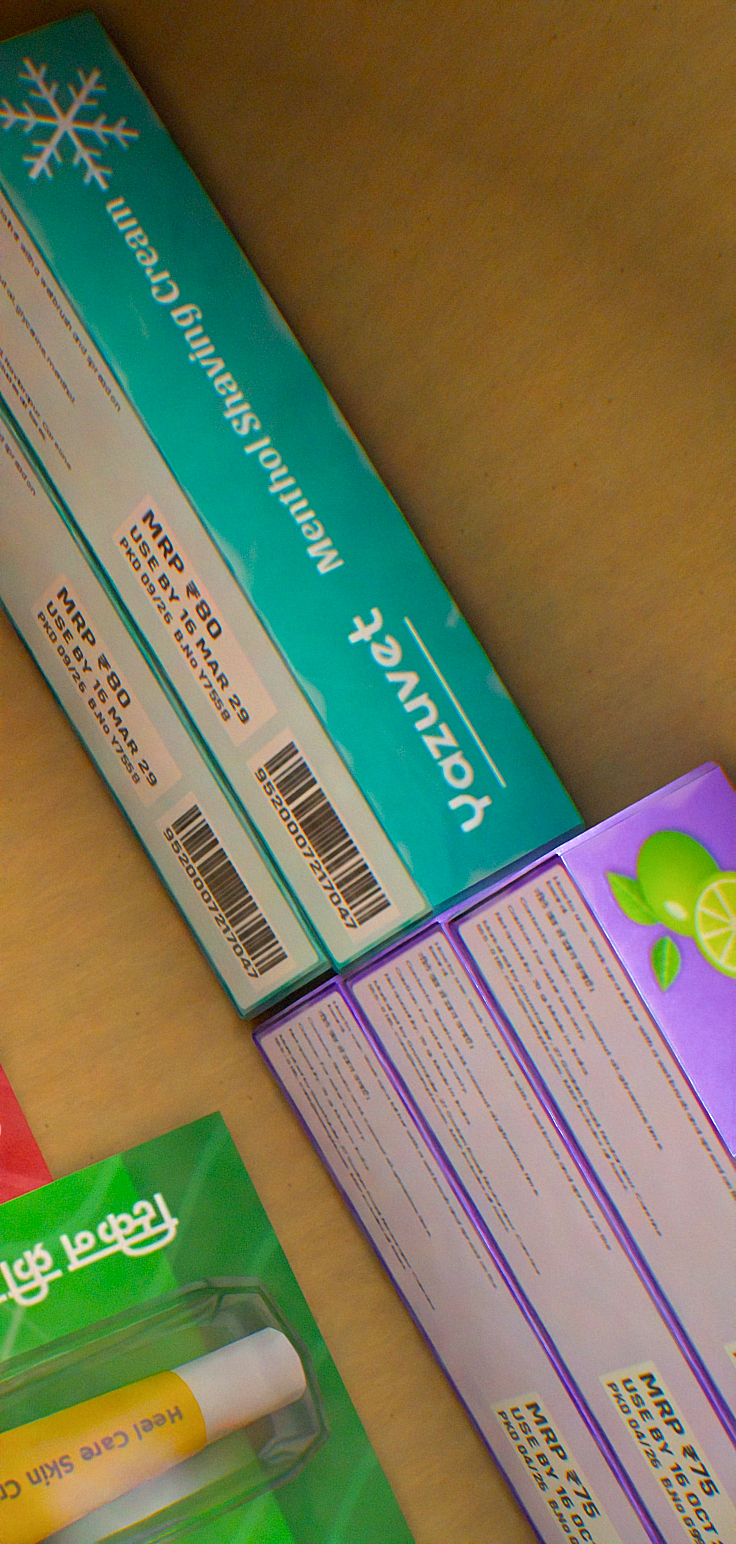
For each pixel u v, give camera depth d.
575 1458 0.509
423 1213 0.515
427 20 0.428
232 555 0.472
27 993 0.533
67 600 0.521
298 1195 0.540
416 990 0.485
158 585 0.493
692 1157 0.441
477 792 0.476
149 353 0.476
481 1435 0.536
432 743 0.475
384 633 0.477
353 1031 0.508
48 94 0.482
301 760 0.482
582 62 0.404
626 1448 0.494
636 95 0.398
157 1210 0.526
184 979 0.542
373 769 0.471
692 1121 0.437
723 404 0.413
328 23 0.447
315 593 0.475
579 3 0.399
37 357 0.492
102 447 0.488
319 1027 0.517
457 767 0.476
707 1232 0.446
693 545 0.433
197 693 0.499
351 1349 0.536
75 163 0.480
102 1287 0.520
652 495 0.436
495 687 0.481
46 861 0.539
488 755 0.478
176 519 0.480
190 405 0.476
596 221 0.418
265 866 0.508
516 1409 0.519
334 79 0.452
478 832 0.474
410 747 0.474
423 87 0.436
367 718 0.473
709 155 0.392
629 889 0.436
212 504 0.473
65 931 0.538
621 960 0.433
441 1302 0.524
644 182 0.405
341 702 0.472
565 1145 0.469
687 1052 0.433
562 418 0.445
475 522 0.475
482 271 0.444
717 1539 0.482
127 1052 0.536
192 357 0.478
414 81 0.437
